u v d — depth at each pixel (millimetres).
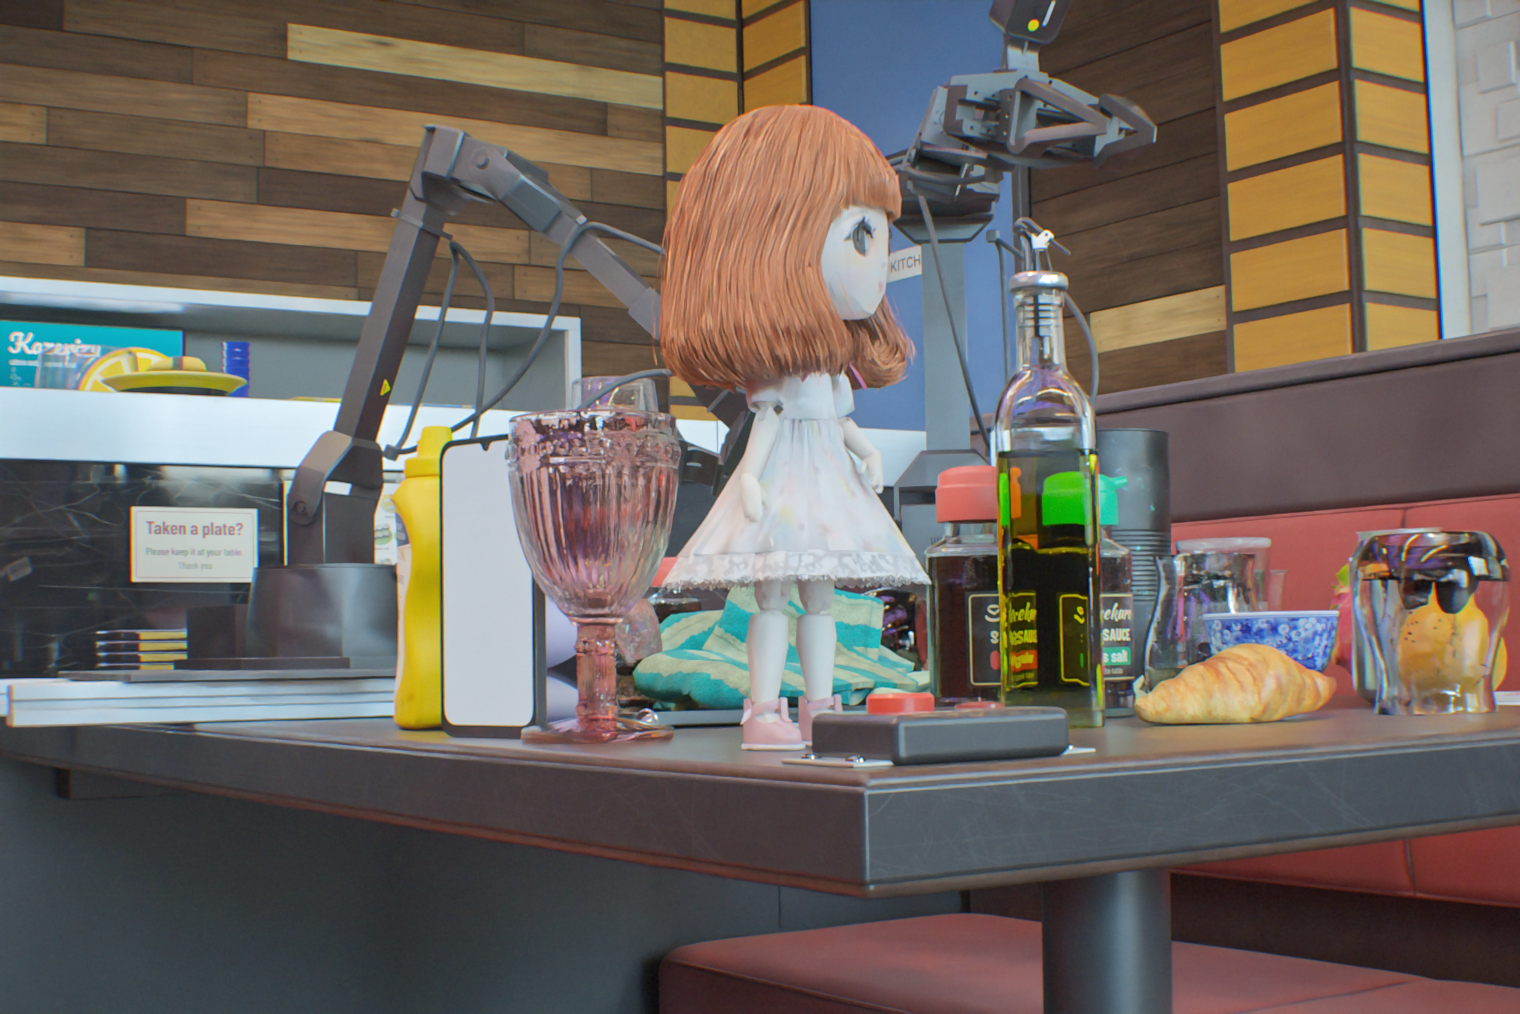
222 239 5168
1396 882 1919
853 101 5584
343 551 1613
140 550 2010
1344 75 4119
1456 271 4258
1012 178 5009
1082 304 4801
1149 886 1172
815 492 907
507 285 5600
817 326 877
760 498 892
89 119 4984
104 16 5015
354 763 1148
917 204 1838
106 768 1586
